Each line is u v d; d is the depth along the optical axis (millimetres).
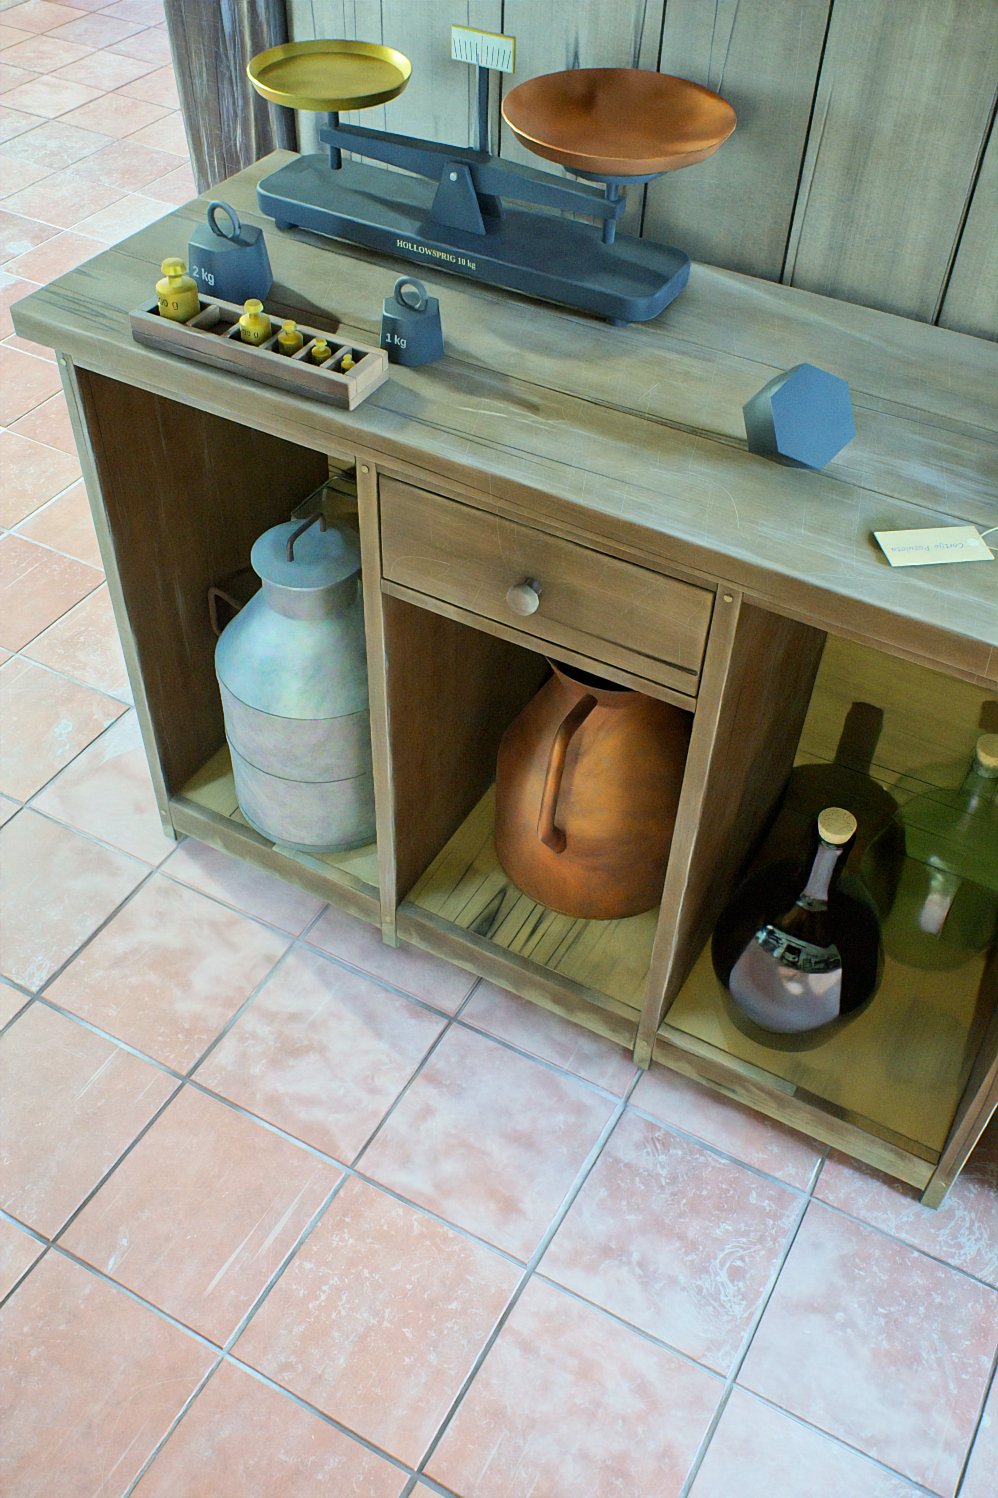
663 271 1421
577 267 1422
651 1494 1419
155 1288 1555
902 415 1313
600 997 1741
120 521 1628
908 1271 1594
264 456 1848
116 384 1532
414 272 1489
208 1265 1575
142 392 1576
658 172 1277
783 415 1172
